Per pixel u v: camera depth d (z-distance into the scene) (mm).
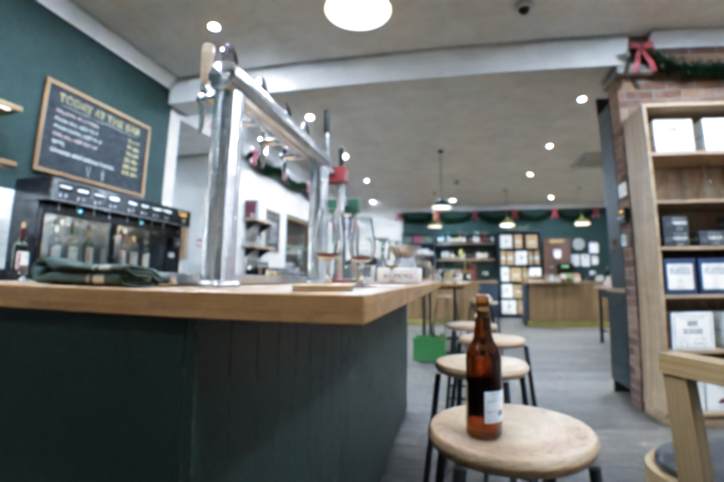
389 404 2170
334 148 6228
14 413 619
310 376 1014
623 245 3089
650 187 2679
